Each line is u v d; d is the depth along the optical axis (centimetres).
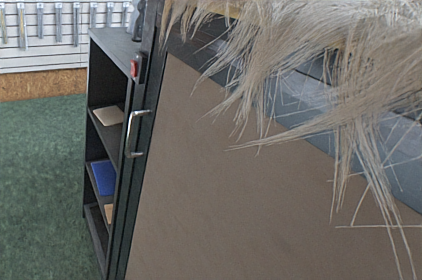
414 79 11.1
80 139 159.7
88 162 96.4
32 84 196.8
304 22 16.3
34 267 94.2
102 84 83.1
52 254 98.5
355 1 15.9
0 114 181.9
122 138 55.3
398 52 11.6
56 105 195.9
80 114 185.7
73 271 93.2
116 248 65.5
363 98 12.1
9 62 179.5
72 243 101.9
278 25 16.3
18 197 120.2
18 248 99.4
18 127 169.2
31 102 197.9
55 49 184.9
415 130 13.2
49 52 184.7
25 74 191.4
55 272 92.3
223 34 24.9
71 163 141.2
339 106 13.2
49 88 202.6
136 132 47.1
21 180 129.9
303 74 18.3
